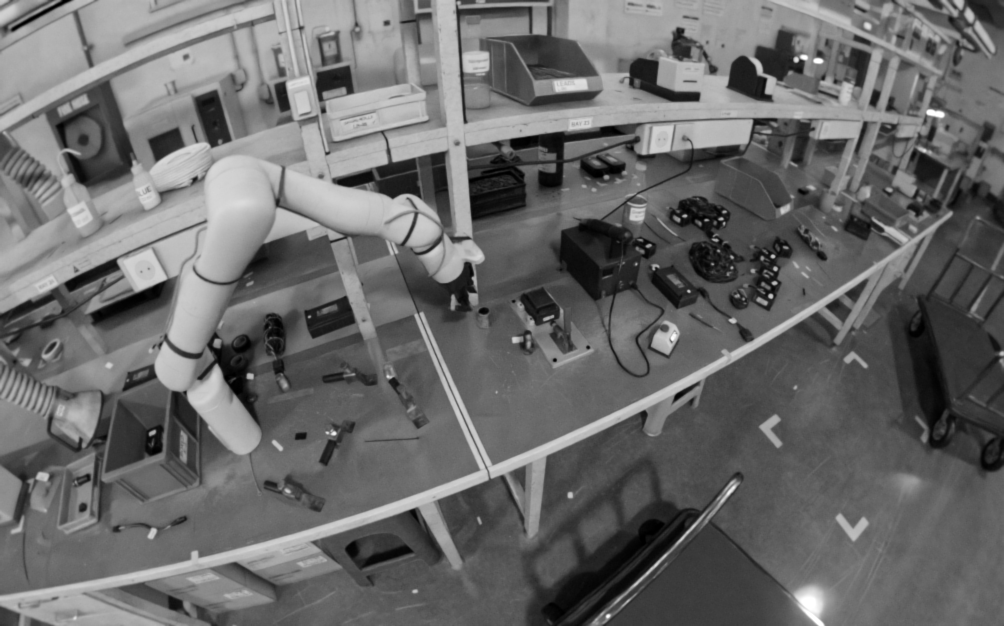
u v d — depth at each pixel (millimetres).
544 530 1446
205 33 500
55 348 1024
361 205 579
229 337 1100
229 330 1122
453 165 887
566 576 1310
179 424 754
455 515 1497
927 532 1157
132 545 606
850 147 1579
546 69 1055
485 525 1467
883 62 1619
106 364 1006
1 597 404
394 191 1633
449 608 1228
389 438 864
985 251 3009
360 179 3310
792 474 1514
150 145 2191
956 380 1425
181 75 2412
